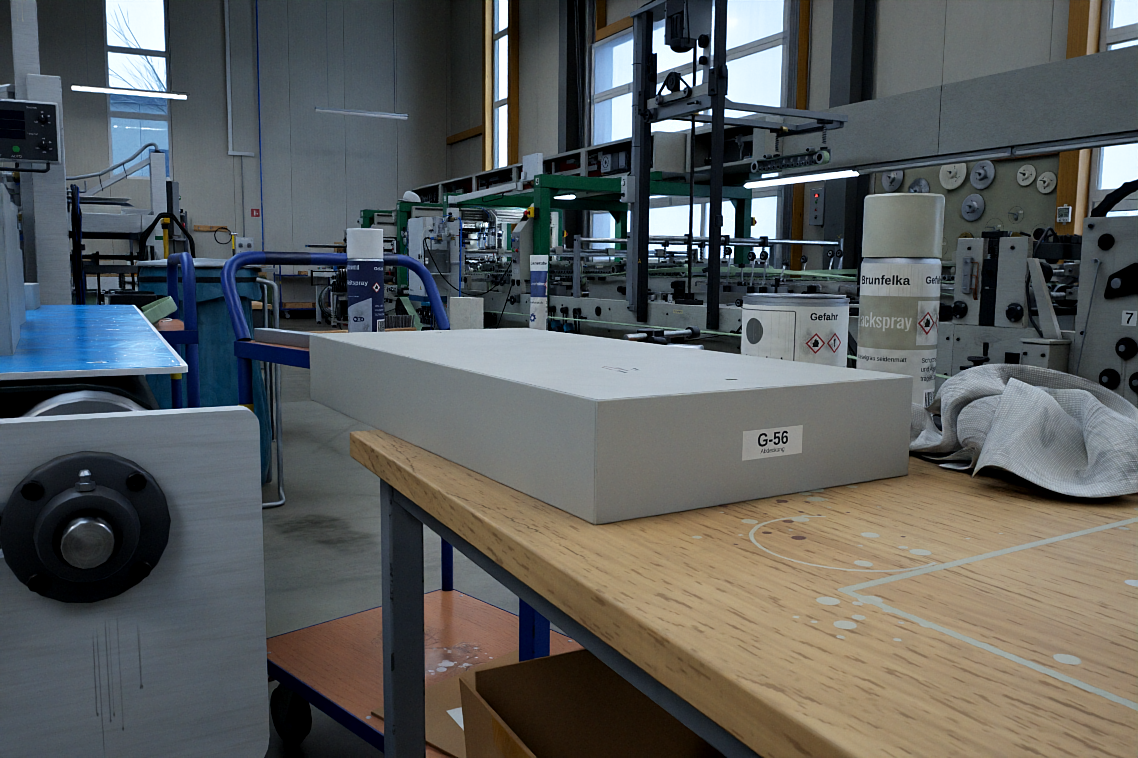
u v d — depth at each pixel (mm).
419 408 721
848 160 6033
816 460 595
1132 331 3069
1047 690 312
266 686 609
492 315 7861
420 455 695
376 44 17353
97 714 563
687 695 346
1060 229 6743
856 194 8657
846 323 866
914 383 771
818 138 6270
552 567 446
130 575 550
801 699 305
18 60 3325
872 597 400
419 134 17923
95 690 561
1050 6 6877
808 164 5677
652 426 523
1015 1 7134
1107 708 300
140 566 552
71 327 1175
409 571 780
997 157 5080
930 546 477
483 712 725
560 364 686
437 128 18075
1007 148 5009
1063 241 3509
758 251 9749
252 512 593
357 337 929
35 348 877
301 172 16985
